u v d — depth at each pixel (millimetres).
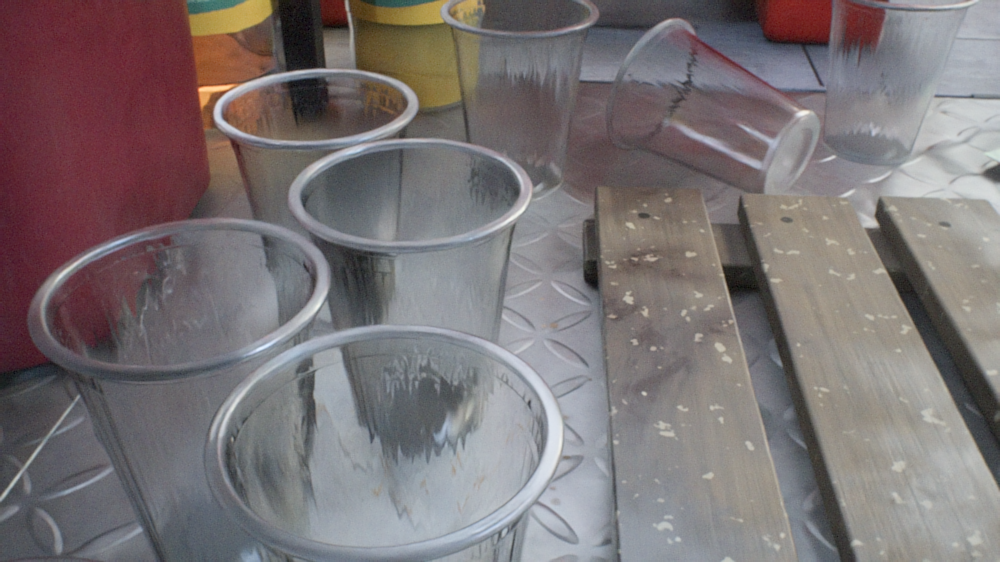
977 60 839
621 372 413
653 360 421
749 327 495
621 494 352
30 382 455
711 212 600
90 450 415
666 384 406
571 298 517
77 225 441
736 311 507
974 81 795
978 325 444
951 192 624
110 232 468
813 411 392
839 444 375
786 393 449
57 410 438
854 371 414
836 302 460
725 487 355
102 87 451
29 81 397
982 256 497
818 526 379
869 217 595
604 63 830
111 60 459
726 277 523
